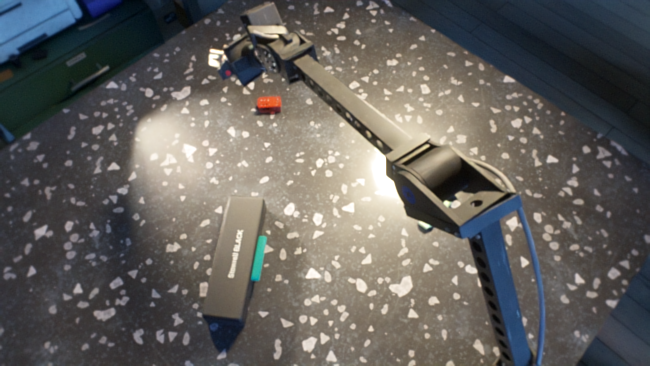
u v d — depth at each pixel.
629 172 1.167
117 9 1.599
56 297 1.015
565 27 2.566
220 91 1.287
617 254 1.064
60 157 1.184
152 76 1.312
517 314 0.674
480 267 0.641
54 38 1.534
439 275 1.040
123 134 1.218
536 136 1.218
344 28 1.402
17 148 1.197
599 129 2.243
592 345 1.770
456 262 1.054
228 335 0.978
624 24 2.578
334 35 1.388
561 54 2.472
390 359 0.956
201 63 1.335
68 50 1.509
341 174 1.162
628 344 1.771
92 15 1.566
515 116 1.248
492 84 1.300
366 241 1.078
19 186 1.145
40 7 1.437
